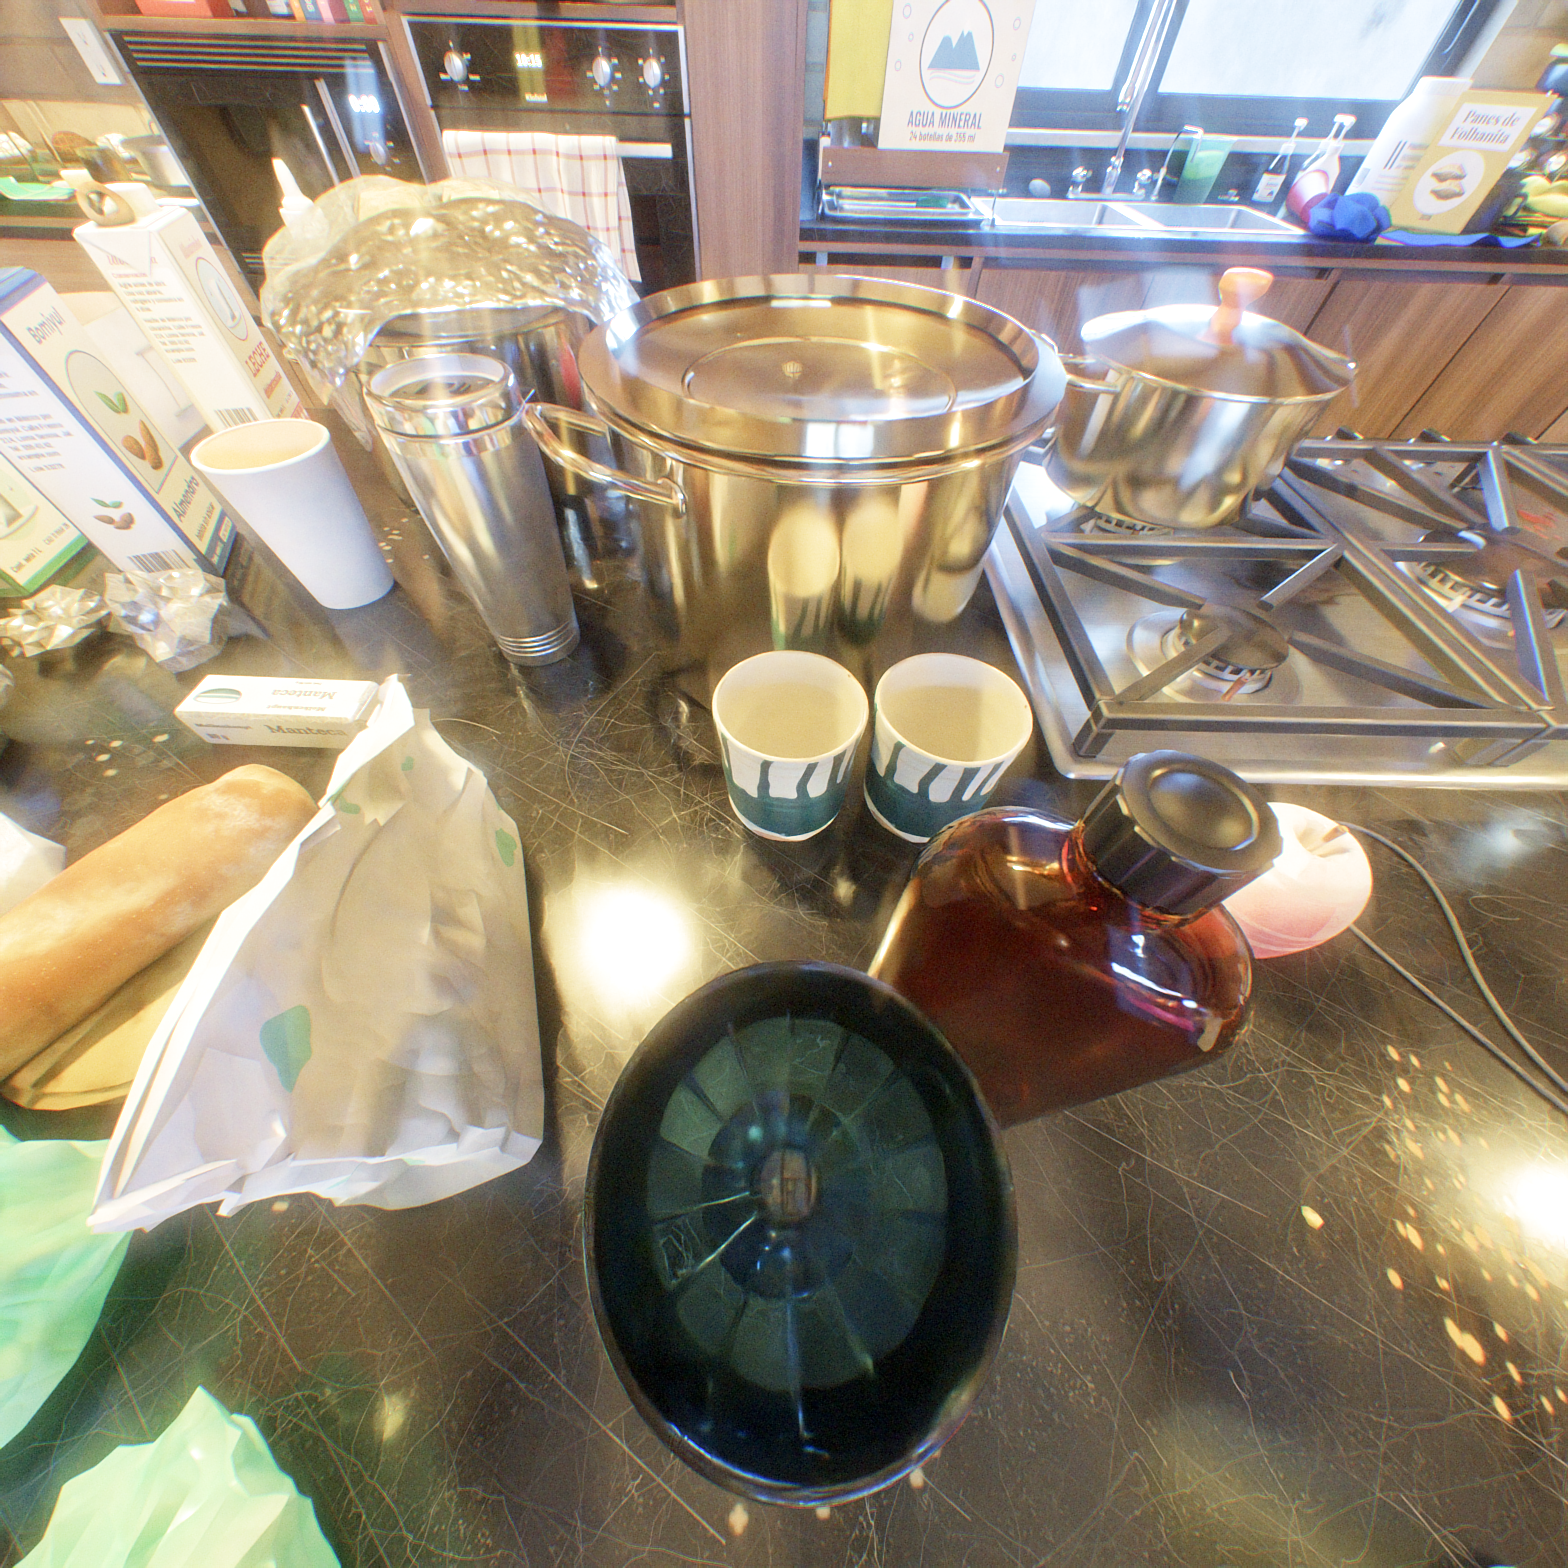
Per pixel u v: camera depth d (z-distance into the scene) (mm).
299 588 498
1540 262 1486
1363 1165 258
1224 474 451
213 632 428
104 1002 266
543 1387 211
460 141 1279
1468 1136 266
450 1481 197
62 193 1488
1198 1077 278
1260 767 390
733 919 322
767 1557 188
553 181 1339
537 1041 278
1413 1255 239
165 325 520
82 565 512
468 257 407
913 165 1401
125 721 402
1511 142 1427
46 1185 201
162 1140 94
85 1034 264
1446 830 369
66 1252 198
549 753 392
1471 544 518
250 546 535
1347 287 1530
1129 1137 262
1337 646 405
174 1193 85
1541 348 1633
